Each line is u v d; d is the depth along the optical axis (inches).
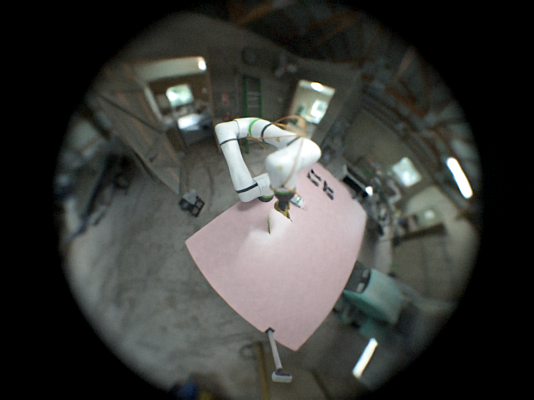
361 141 109.45
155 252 32.62
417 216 40.59
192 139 78.55
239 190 20.91
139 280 19.13
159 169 27.24
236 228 25.93
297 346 9.47
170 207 49.25
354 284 26.25
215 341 16.73
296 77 44.85
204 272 18.19
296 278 21.52
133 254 24.54
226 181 67.99
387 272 47.16
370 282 20.19
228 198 61.73
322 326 27.06
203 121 68.70
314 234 28.90
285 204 16.69
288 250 25.33
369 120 75.86
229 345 16.99
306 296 18.84
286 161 9.71
